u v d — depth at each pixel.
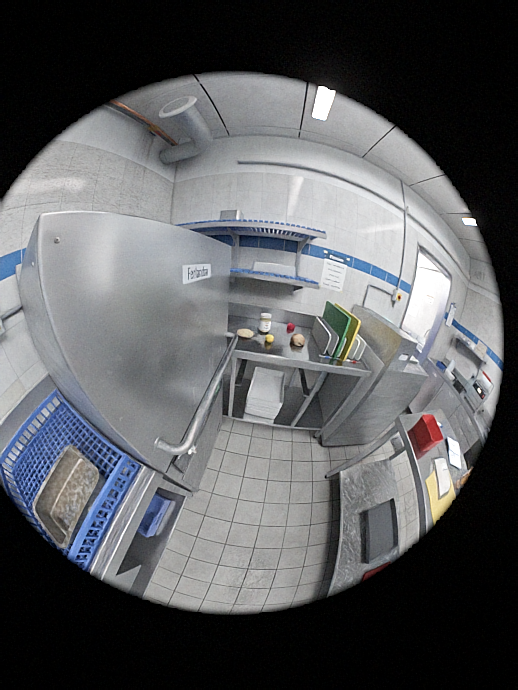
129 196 0.519
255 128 0.339
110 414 0.144
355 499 0.424
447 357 0.658
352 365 0.763
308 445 1.114
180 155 0.505
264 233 0.920
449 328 0.561
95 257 0.097
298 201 0.748
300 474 0.875
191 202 0.902
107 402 0.141
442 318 0.596
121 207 0.516
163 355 0.266
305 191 0.683
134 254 0.148
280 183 0.696
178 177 0.766
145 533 0.271
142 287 0.181
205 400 0.377
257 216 0.891
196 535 0.434
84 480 0.166
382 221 0.566
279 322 1.267
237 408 1.297
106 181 0.307
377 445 0.462
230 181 0.758
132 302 0.170
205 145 0.426
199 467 0.658
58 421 0.278
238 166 0.665
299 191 0.697
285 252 0.989
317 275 1.008
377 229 0.629
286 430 1.282
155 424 0.252
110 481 0.167
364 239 0.727
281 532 0.451
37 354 0.288
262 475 0.903
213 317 0.524
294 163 0.534
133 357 0.188
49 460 0.136
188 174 0.746
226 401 1.361
